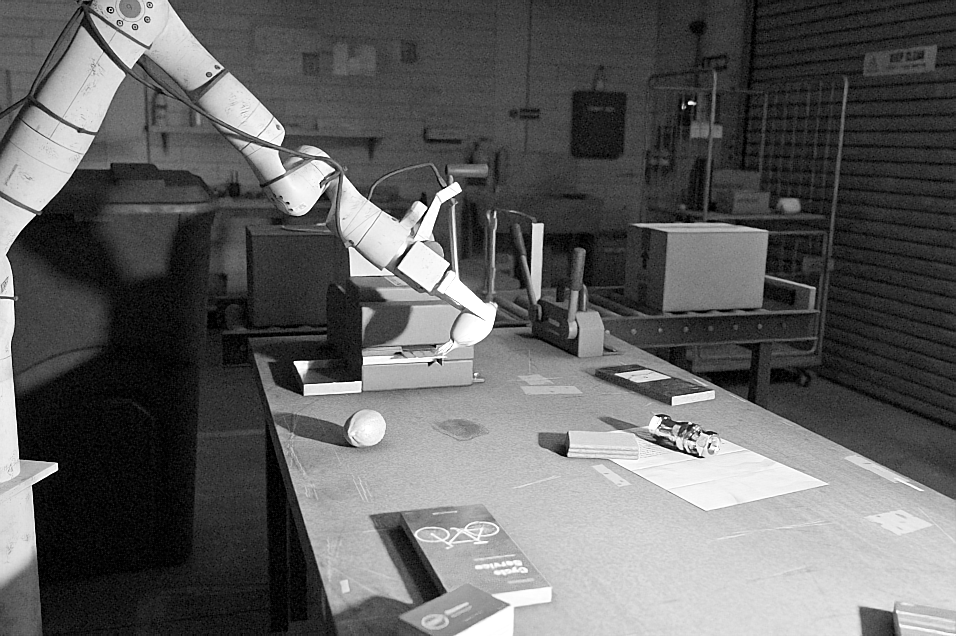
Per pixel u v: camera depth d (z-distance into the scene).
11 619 1.289
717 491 1.168
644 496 1.147
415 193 6.789
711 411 1.519
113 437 2.622
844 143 5.058
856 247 5.008
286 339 1.967
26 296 2.400
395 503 1.105
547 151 7.034
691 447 1.291
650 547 1.003
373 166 6.658
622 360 1.857
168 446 2.693
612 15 6.981
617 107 6.963
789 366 5.031
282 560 2.023
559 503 1.118
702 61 6.512
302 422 1.405
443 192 1.363
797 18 5.405
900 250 4.684
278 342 1.937
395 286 1.609
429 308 1.583
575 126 6.974
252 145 1.267
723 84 6.276
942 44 4.382
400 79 6.598
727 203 4.948
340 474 1.195
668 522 1.071
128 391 2.606
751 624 0.848
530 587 0.873
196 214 2.503
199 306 2.601
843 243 5.093
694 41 6.613
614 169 7.230
